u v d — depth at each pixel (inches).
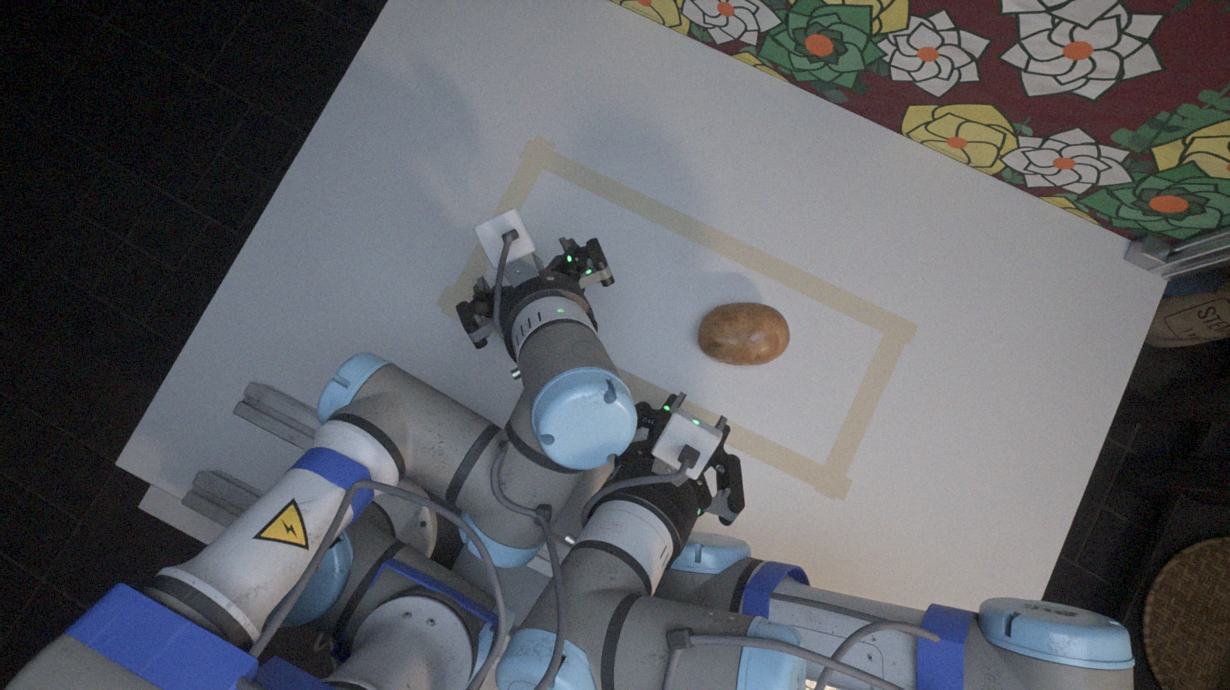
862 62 27.72
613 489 16.20
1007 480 28.80
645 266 30.08
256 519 13.43
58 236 59.55
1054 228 30.29
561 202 30.49
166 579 12.00
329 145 30.87
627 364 29.49
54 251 59.37
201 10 62.43
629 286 29.96
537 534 16.54
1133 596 49.74
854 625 16.52
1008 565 28.33
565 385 14.28
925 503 28.67
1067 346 29.57
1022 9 21.94
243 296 29.93
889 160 30.73
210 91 61.36
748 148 30.82
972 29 23.60
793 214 30.40
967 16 23.20
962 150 29.93
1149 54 21.30
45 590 55.49
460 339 29.65
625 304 29.85
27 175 60.31
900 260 30.10
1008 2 21.94
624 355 29.55
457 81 31.28
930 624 15.41
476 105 31.12
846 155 30.77
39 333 58.38
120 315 58.58
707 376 29.42
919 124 29.66
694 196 30.52
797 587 18.33
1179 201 26.61
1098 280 29.97
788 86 31.22
